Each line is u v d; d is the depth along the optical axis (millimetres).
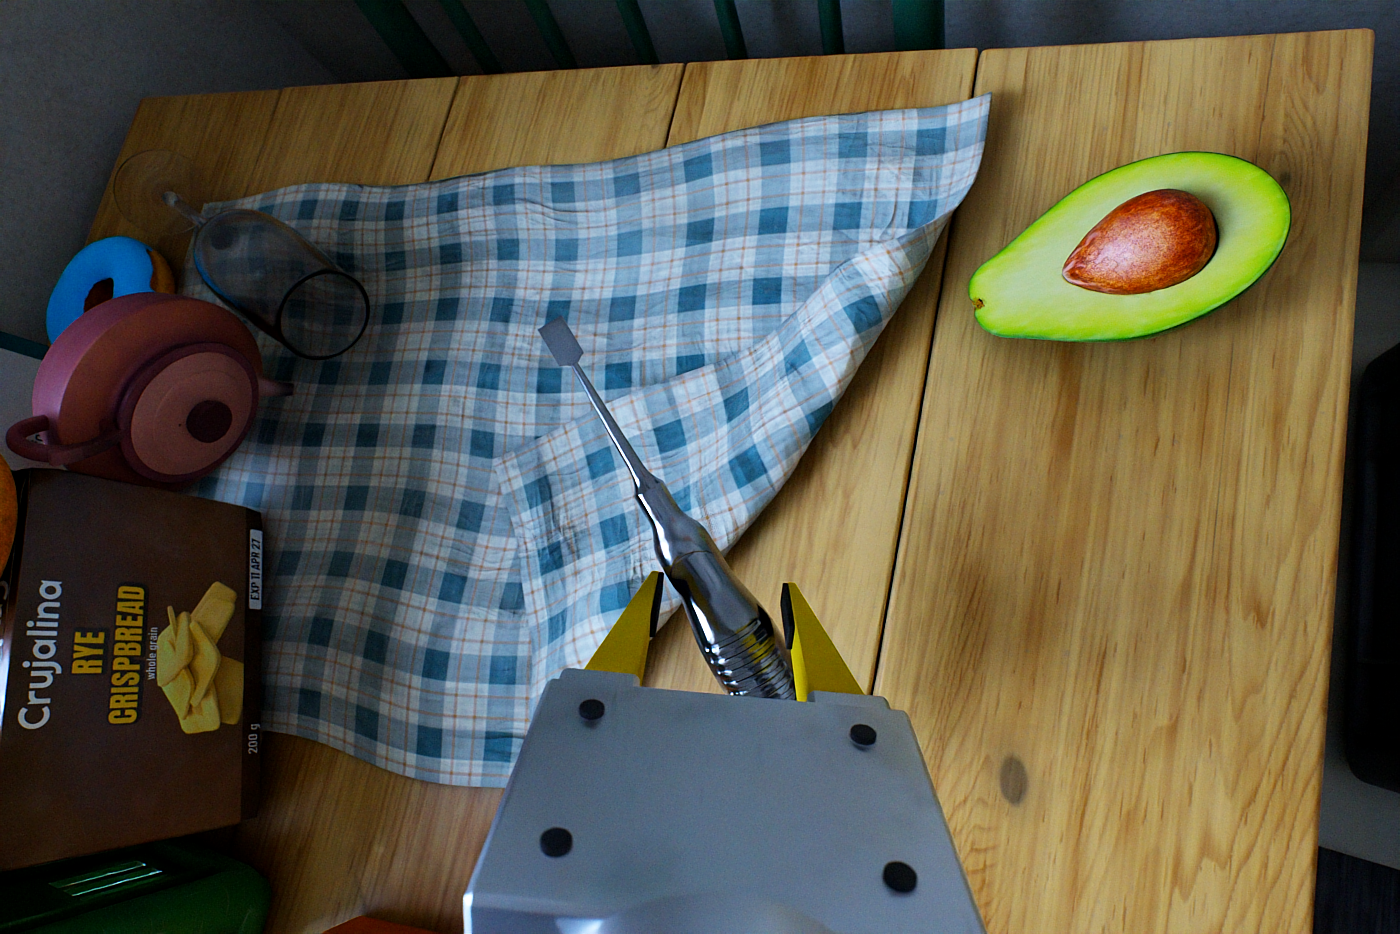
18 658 316
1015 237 351
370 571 425
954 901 138
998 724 307
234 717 394
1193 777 282
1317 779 271
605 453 391
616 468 388
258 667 415
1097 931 281
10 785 302
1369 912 804
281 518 455
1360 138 314
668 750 173
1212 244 282
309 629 429
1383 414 503
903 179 375
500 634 389
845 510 348
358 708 406
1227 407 307
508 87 478
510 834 146
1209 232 279
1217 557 296
